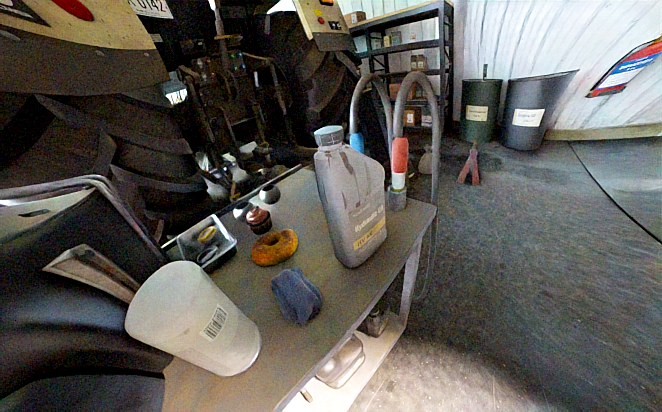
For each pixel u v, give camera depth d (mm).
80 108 787
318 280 338
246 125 2014
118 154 878
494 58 2286
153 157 1040
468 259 1150
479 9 2143
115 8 723
